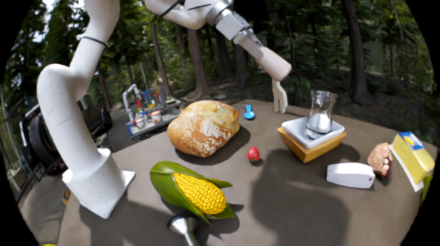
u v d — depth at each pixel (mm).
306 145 170
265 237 98
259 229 110
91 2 78
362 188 92
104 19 147
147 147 347
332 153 182
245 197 159
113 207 143
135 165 267
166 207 156
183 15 226
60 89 91
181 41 7504
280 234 96
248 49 251
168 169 157
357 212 68
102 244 70
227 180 197
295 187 151
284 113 399
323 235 71
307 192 136
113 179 169
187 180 142
